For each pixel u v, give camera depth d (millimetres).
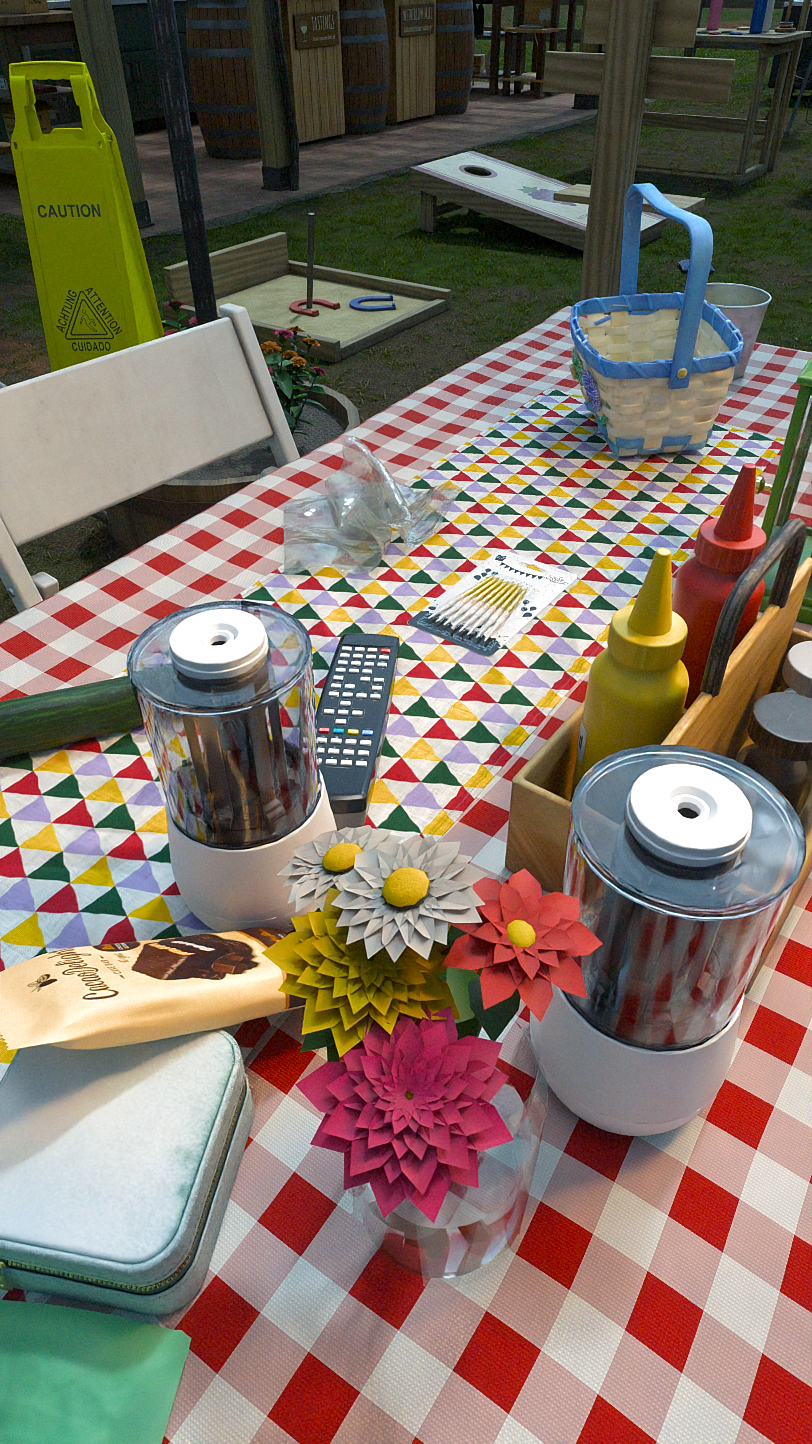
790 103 8667
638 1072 374
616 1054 372
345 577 789
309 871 299
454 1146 238
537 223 4462
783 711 501
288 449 1270
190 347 1159
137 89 7379
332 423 1939
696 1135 416
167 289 3659
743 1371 347
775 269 4226
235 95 6304
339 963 259
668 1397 341
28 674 688
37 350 3465
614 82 2294
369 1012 252
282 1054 449
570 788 570
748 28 5620
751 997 471
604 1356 351
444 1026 253
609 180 2426
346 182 5910
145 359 1118
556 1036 397
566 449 986
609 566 799
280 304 3785
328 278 4045
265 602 760
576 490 911
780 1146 412
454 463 962
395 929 252
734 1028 380
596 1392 343
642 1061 369
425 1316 362
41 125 5699
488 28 11256
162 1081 382
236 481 1652
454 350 3416
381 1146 237
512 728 633
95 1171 354
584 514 872
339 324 3574
